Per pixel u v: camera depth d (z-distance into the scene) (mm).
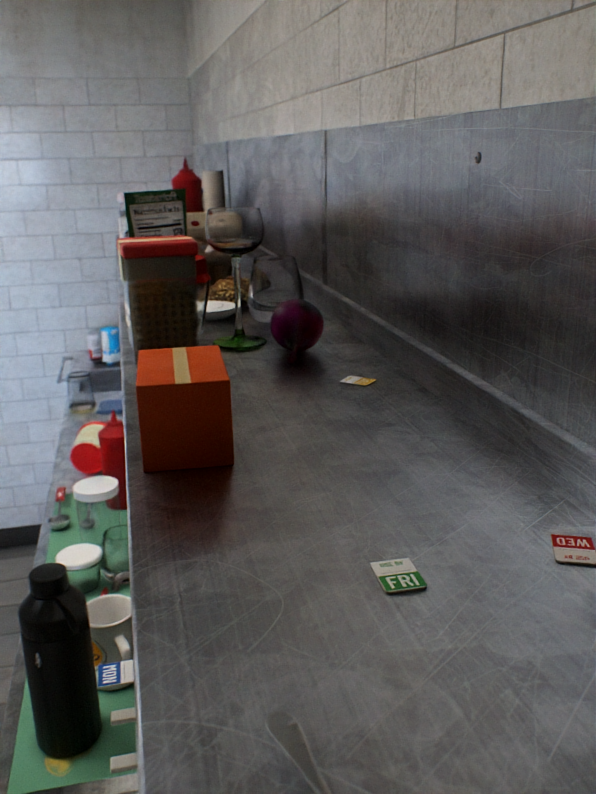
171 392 606
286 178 1465
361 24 982
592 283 538
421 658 390
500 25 642
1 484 3398
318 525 530
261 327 1133
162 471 626
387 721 347
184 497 578
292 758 316
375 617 424
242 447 673
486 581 457
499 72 650
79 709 1044
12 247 3115
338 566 477
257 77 1683
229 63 2041
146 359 677
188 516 547
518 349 649
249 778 317
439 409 761
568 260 565
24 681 1216
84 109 3025
